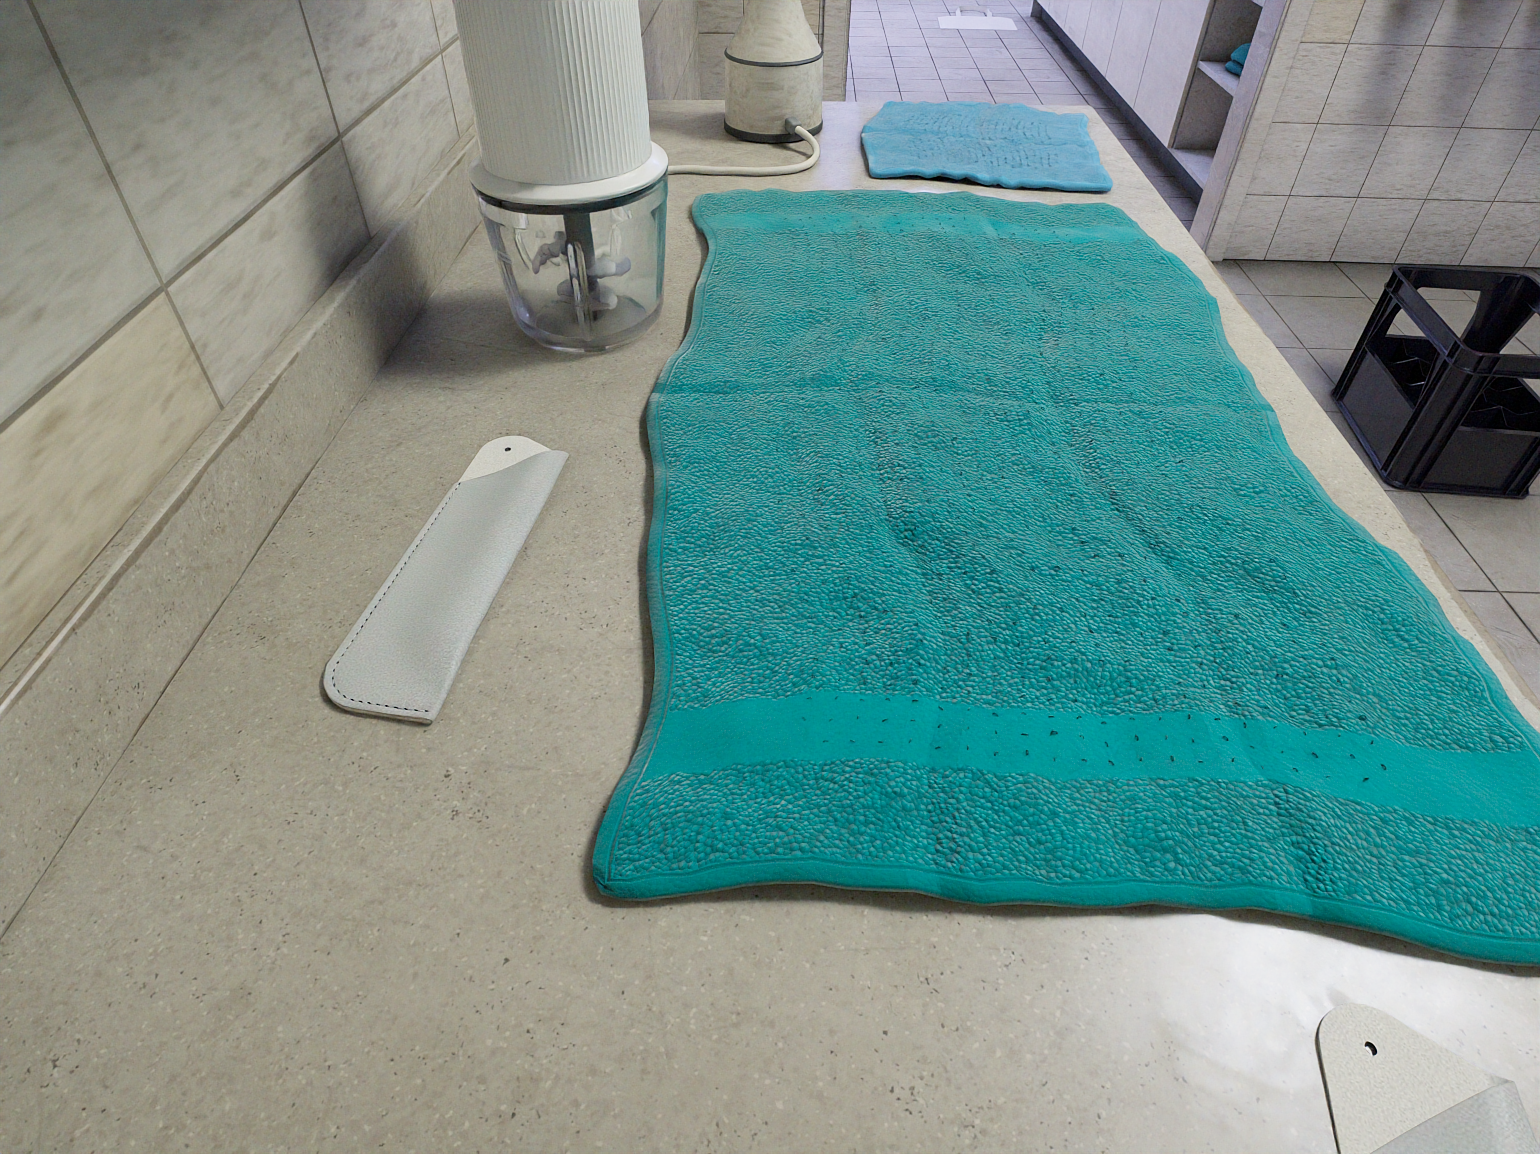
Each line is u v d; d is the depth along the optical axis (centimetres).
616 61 47.2
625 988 28.6
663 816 32.2
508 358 57.5
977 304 61.6
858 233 70.1
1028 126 89.5
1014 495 46.0
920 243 69.4
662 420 50.9
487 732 35.9
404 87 61.7
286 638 39.7
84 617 32.8
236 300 43.8
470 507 45.8
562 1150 25.2
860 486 46.8
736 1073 26.7
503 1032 27.6
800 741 34.9
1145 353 56.6
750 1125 25.7
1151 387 53.8
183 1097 26.2
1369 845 31.5
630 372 56.2
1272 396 54.1
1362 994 28.3
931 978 28.8
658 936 29.8
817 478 47.1
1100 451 48.9
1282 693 36.9
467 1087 26.4
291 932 29.9
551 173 49.3
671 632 39.0
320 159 51.1
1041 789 33.1
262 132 45.4
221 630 40.0
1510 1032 27.4
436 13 66.6
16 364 31.3
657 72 170.1
